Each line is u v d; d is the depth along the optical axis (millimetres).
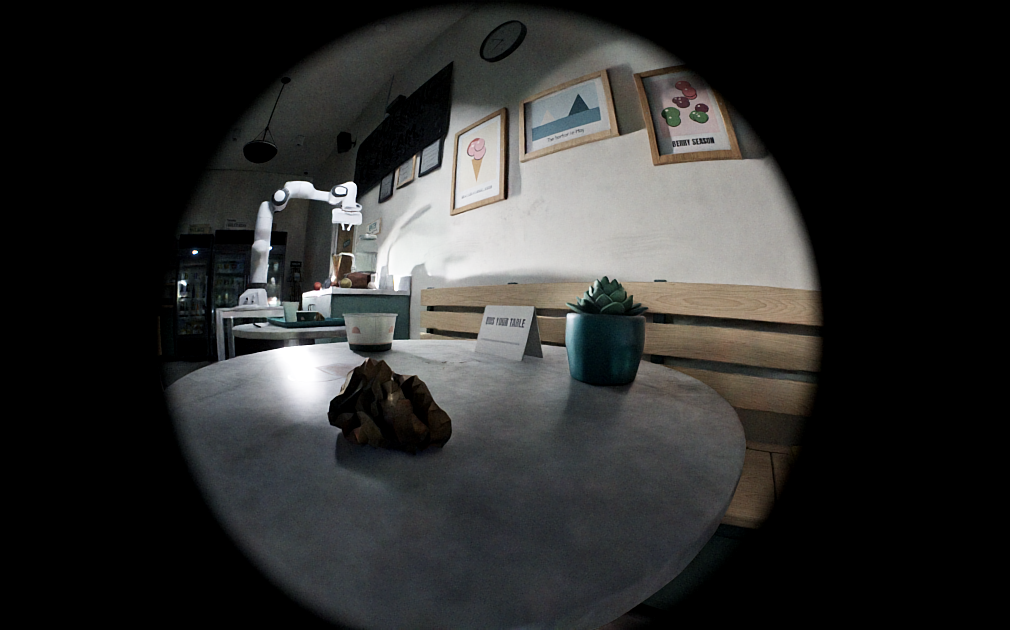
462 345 548
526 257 1318
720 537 399
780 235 587
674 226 856
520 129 1259
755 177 612
